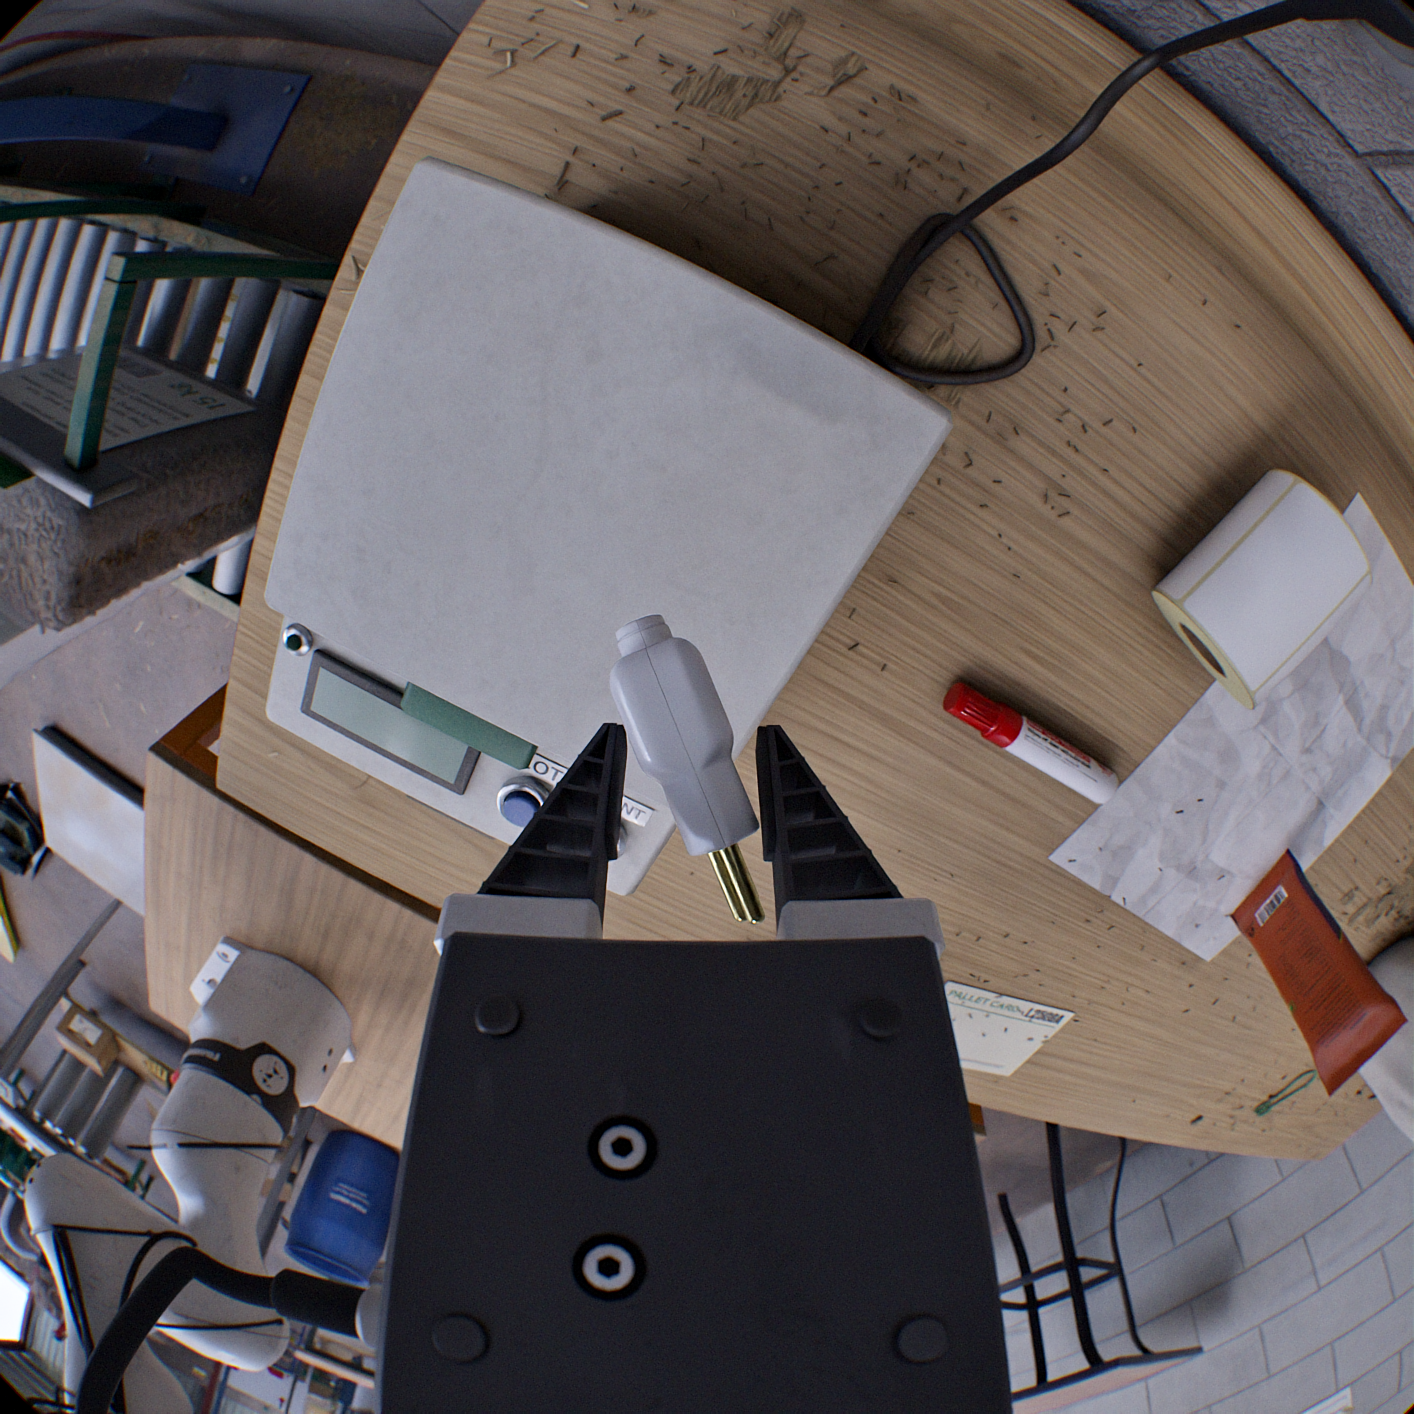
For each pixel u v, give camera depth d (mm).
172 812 517
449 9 538
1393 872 482
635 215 308
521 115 281
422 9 549
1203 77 191
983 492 366
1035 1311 1811
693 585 244
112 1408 145
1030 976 536
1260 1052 604
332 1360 2857
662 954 97
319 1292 69
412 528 238
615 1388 53
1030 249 303
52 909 2001
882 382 209
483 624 254
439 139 286
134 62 725
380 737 303
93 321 348
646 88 275
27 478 390
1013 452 355
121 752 1588
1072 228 295
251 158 914
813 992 93
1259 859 474
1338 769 433
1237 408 328
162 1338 6735
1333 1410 647
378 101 894
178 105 819
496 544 240
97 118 541
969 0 195
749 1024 89
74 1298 210
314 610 254
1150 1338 1610
